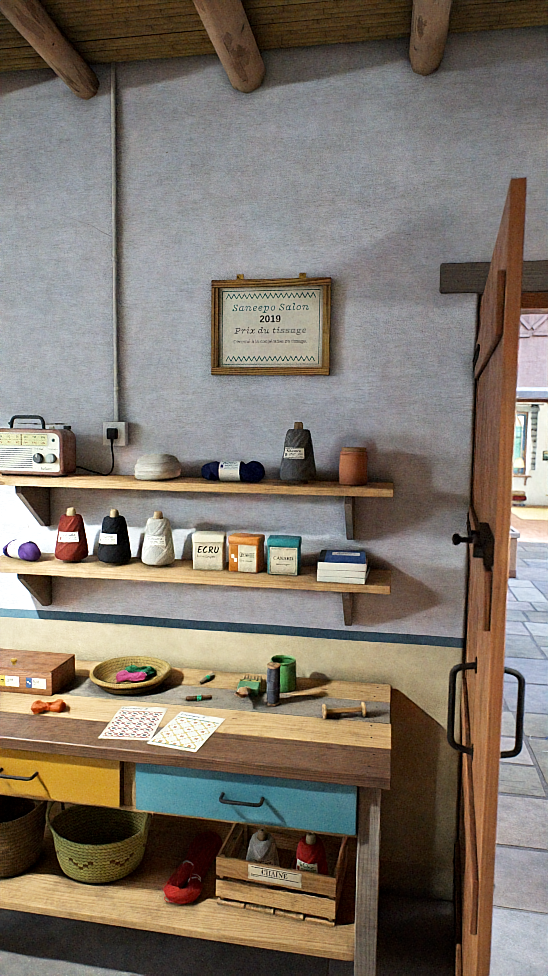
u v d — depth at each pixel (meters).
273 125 2.153
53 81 2.268
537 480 14.206
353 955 1.754
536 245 2.048
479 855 1.206
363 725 1.924
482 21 1.966
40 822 2.074
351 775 1.660
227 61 1.984
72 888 1.986
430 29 1.817
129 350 2.308
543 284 2.046
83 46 2.132
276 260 2.189
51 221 2.314
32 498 2.286
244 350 2.224
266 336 2.207
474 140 2.053
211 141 2.193
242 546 2.132
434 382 2.138
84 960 2.011
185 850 2.170
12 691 2.121
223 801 1.705
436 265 2.105
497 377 1.204
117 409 2.318
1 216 2.345
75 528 2.232
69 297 2.329
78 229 2.300
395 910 2.237
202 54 2.163
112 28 2.040
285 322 2.192
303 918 1.870
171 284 2.260
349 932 1.828
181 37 2.075
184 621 2.362
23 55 2.189
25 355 2.376
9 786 1.855
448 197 2.080
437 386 2.137
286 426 2.235
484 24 1.982
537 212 2.039
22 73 2.284
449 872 2.276
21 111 2.297
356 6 1.911
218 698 2.100
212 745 1.792
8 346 2.385
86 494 2.383
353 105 2.105
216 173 2.199
